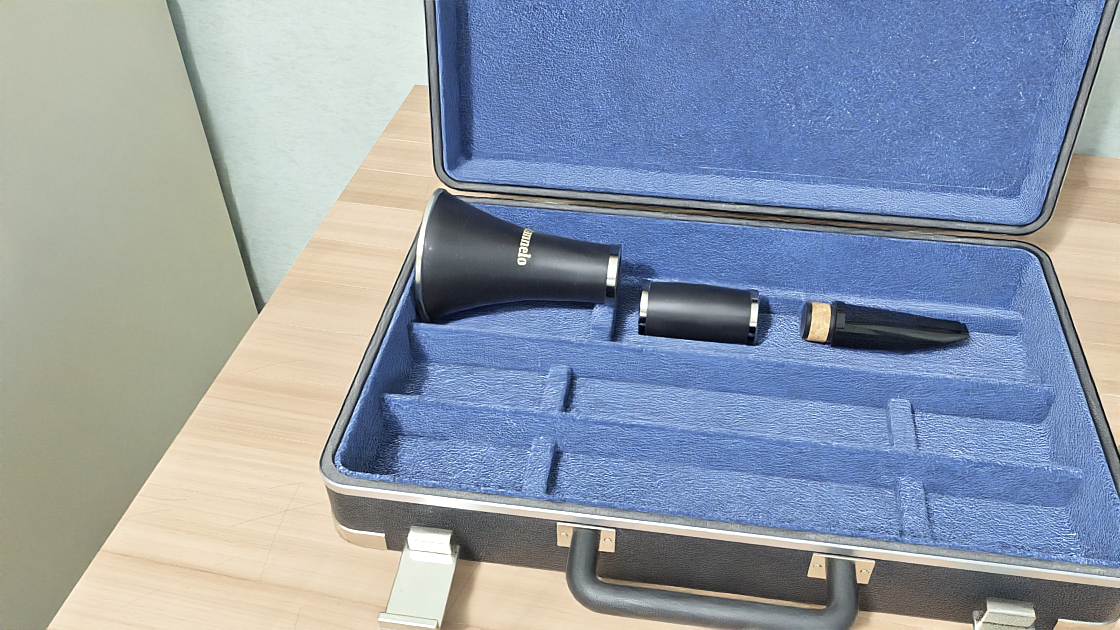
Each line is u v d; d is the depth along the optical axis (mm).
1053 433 498
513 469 494
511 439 500
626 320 576
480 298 547
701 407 524
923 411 518
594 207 588
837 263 580
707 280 601
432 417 498
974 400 507
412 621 412
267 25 821
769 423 515
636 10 560
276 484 500
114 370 809
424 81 823
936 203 576
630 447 490
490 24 577
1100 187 688
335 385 552
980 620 414
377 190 694
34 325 708
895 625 437
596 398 530
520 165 613
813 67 562
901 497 466
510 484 487
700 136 594
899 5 537
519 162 616
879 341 539
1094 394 470
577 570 412
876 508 474
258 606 448
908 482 471
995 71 547
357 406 471
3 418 691
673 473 491
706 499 479
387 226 663
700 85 577
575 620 441
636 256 599
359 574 460
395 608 424
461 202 552
